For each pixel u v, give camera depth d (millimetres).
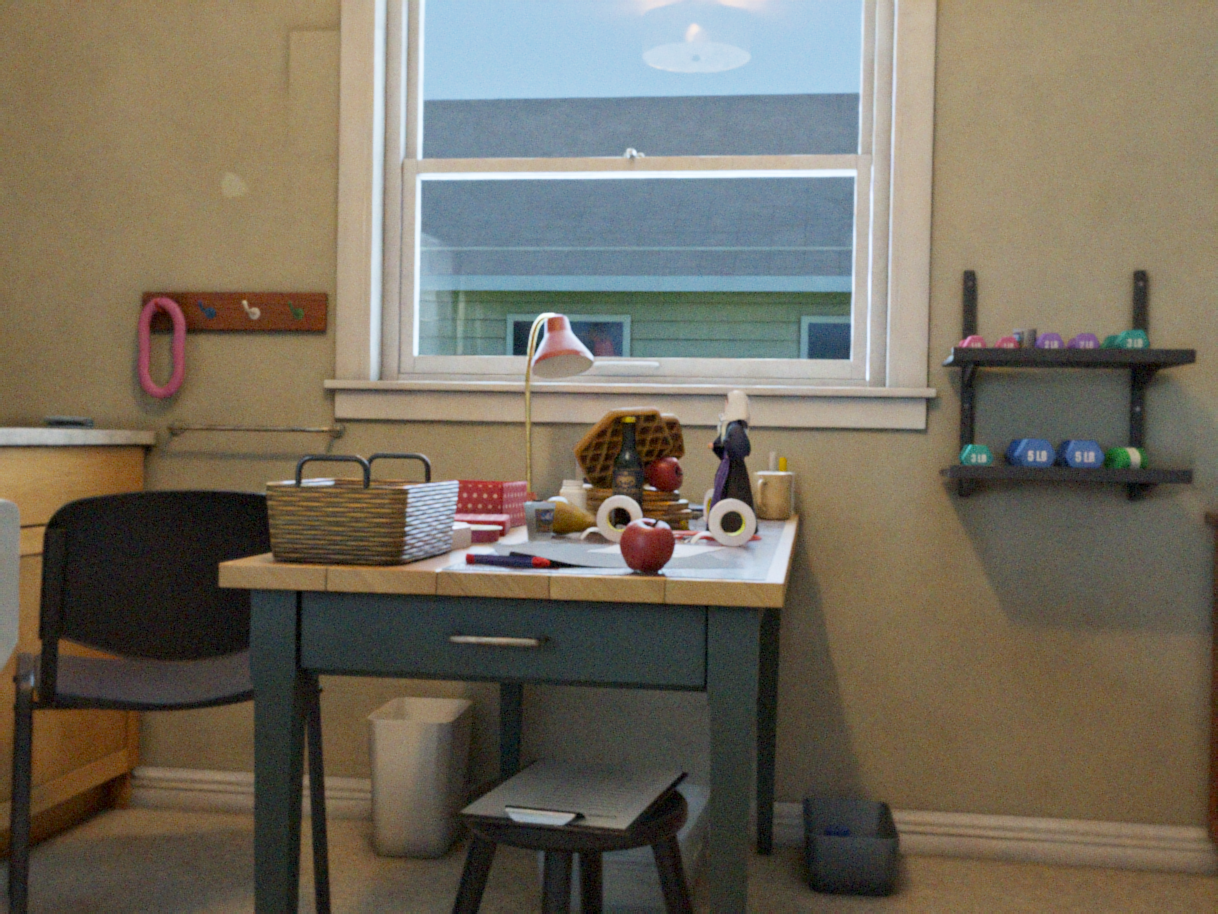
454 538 1989
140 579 2337
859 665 3105
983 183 3054
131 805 3346
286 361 3292
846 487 3105
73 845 3028
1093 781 3035
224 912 2625
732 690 1659
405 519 1726
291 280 3288
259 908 1758
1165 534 3007
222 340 3315
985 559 3063
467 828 3209
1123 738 3025
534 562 1722
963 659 3072
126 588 2335
